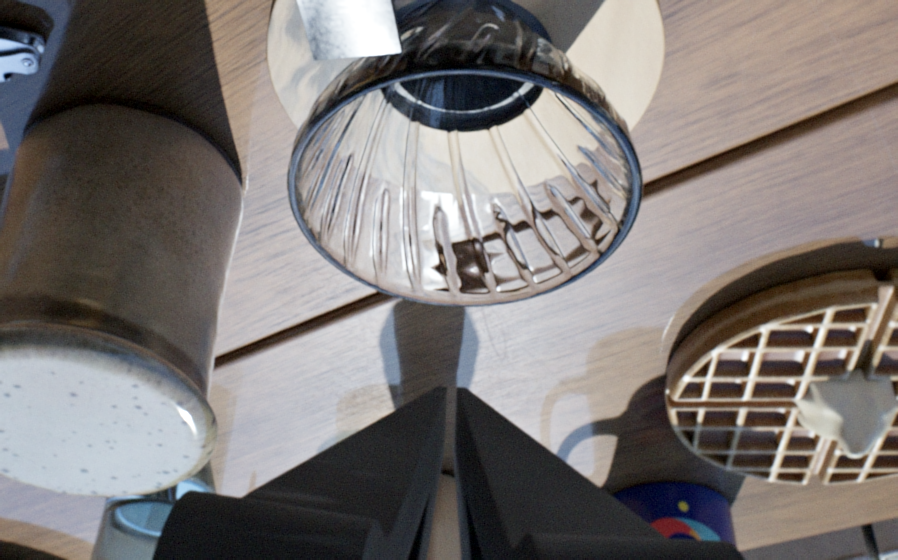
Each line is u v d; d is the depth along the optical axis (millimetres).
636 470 649
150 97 452
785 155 447
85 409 399
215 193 454
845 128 434
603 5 358
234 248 478
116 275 401
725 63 414
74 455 425
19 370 383
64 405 398
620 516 122
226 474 688
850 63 410
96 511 741
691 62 415
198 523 102
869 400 528
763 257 496
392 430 147
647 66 375
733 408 557
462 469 157
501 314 542
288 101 401
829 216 473
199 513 103
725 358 535
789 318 498
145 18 421
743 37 405
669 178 467
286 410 625
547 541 100
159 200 430
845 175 453
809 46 405
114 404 395
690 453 630
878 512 668
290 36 378
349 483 128
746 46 408
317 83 393
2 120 469
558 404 600
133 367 380
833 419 534
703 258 499
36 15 425
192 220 436
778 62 412
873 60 408
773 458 595
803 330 513
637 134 445
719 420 573
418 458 138
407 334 560
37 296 391
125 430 408
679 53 413
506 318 544
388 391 602
